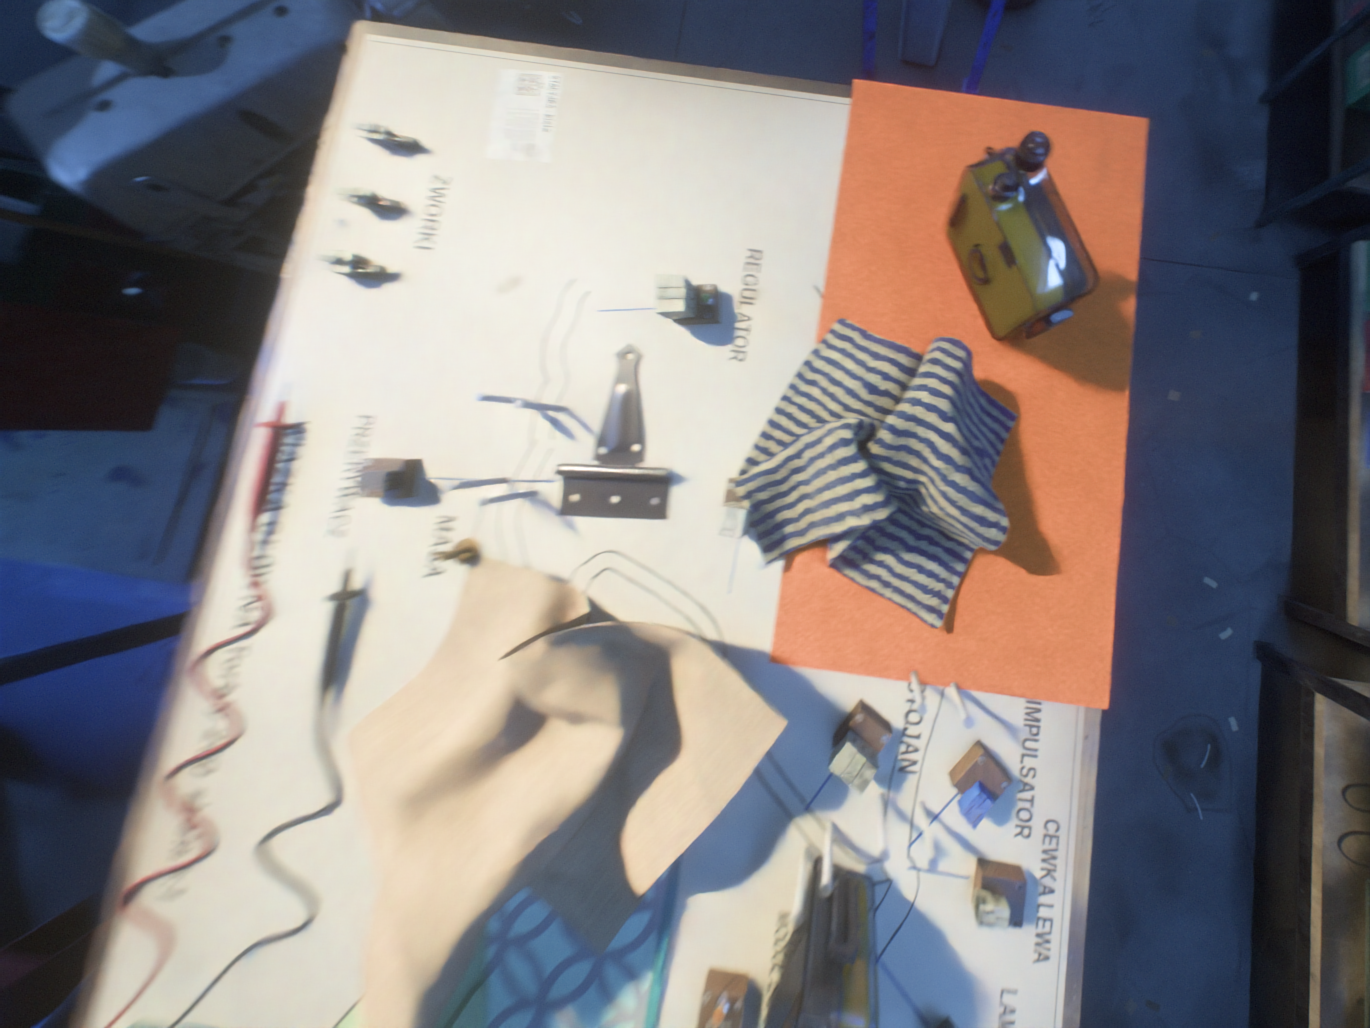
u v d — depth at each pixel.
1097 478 0.301
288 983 0.266
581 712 0.230
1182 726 1.040
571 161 0.324
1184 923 0.995
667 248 0.318
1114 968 0.984
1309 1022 0.852
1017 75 1.213
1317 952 0.854
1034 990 0.270
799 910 0.239
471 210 0.319
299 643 0.286
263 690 0.283
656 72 0.332
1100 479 0.301
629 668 0.252
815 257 0.318
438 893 0.199
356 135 0.324
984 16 1.231
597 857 0.266
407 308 0.311
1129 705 1.043
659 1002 0.267
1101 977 0.982
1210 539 1.086
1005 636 0.289
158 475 0.876
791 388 0.301
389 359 0.307
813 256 0.318
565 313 0.312
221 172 0.605
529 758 0.249
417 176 0.321
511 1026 0.263
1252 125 1.205
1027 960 0.272
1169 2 1.242
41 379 0.631
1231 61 1.225
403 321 0.310
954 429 0.239
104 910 0.974
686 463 0.301
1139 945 0.990
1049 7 1.236
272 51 0.580
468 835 0.215
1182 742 1.034
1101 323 0.312
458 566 0.293
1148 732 1.037
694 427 0.304
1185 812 1.020
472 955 0.205
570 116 0.327
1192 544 1.084
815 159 0.326
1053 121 0.328
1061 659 0.288
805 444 0.282
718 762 0.229
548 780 0.232
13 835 0.988
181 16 0.579
